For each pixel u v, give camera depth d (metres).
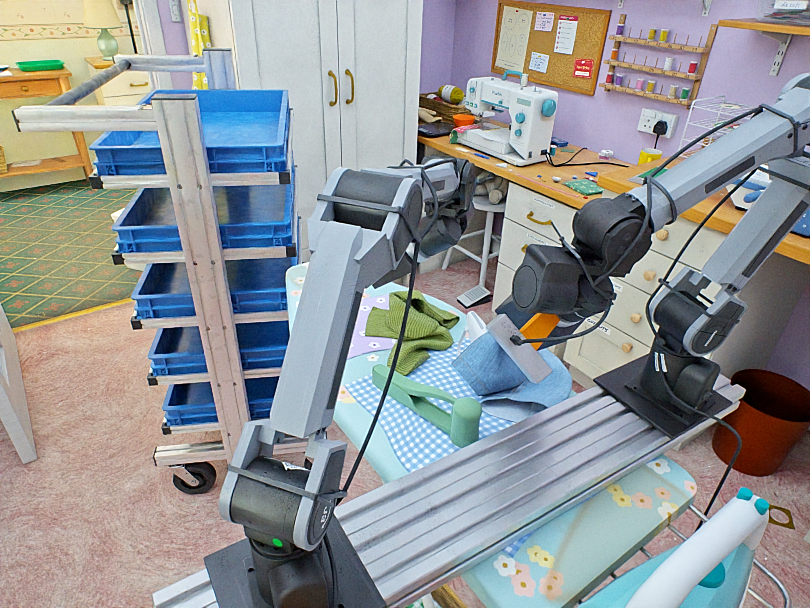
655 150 2.147
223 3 1.802
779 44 1.778
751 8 1.813
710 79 1.980
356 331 0.978
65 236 3.221
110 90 3.570
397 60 2.207
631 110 2.263
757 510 0.534
